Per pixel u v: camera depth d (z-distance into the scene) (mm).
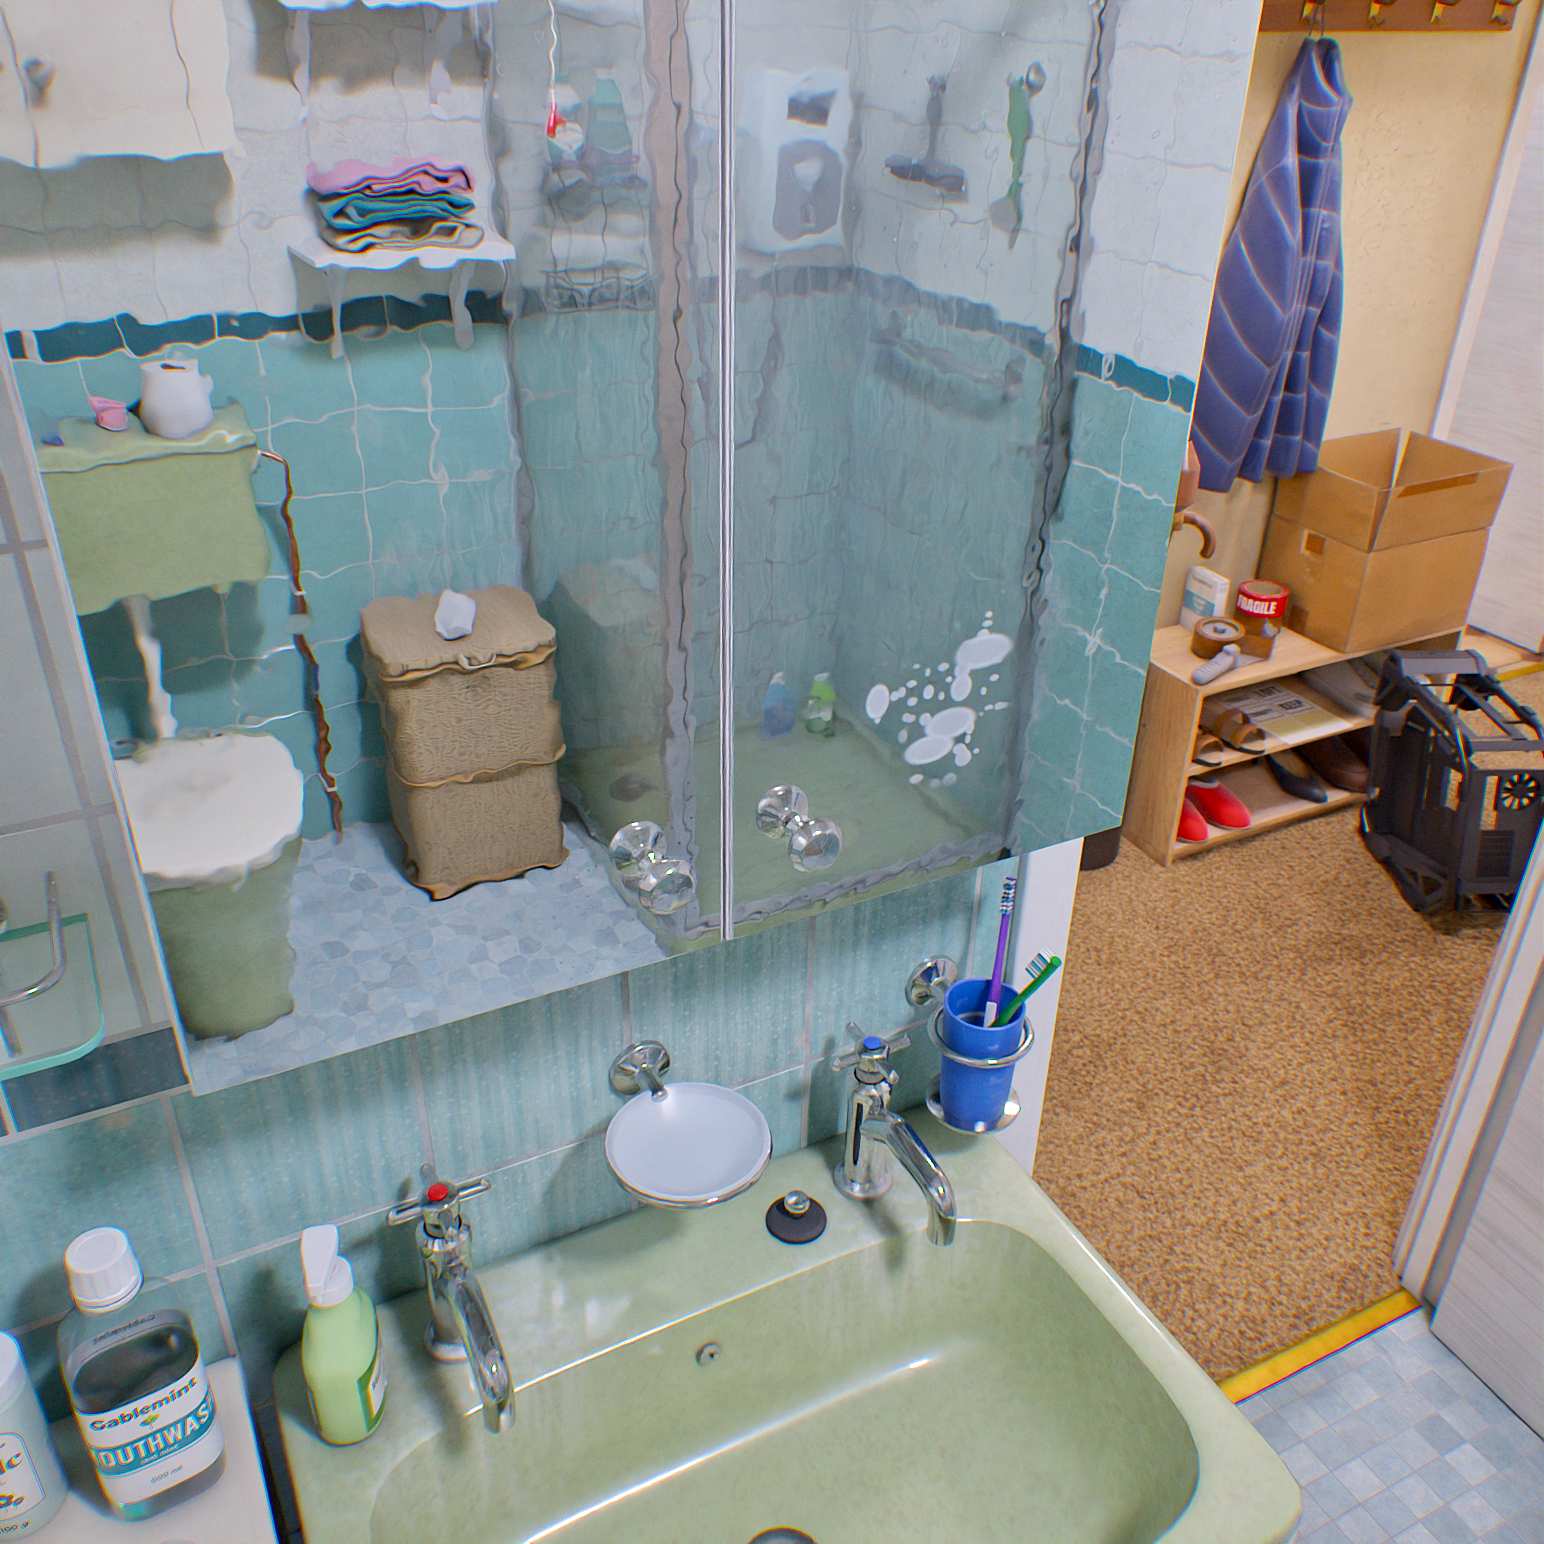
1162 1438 991
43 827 763
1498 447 4034
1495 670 3992
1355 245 2885
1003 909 1102
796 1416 1105
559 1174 1067
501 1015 970
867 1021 1152
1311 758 3368
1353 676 3207
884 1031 1168
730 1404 1086
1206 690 2866
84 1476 915
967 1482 1066
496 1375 884
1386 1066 2529
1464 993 2716
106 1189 886
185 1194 916
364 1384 914
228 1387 973
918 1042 1195
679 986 1036
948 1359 1147
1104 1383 1046
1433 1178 2019
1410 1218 2089
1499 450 4034
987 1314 1144
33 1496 869
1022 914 1161
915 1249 1117
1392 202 2878
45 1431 872
